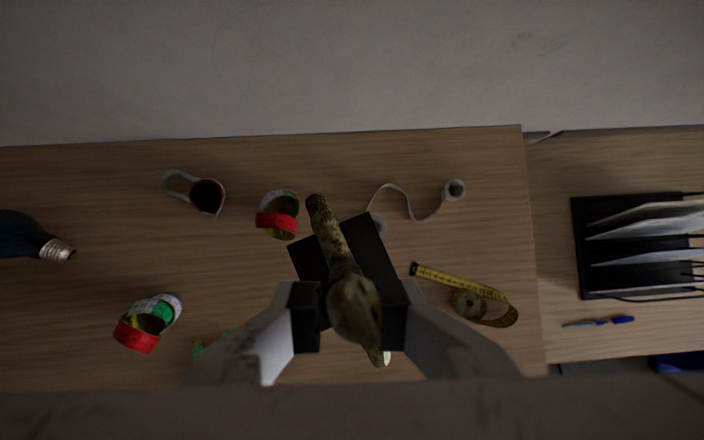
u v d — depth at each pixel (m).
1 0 0.148
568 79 0.267
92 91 0.237
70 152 0.345
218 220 0.348
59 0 0.150
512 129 0.376
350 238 0.167
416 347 0.075
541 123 0.380
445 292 0.357
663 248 0.468
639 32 0.205
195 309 0.340
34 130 0.304
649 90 0.301
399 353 0.349
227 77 0.229
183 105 0.271
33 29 0.168
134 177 0.347
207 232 0.347
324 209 0.125
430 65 0.230
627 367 1.357
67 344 0.330
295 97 0.269
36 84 0.223
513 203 0.370
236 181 0.353
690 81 0.286
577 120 0.377
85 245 0.338
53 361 0.328
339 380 0.344
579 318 0.459
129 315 0.279
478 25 0.188
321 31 0.185
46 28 0.168
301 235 0.353
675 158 0.486
